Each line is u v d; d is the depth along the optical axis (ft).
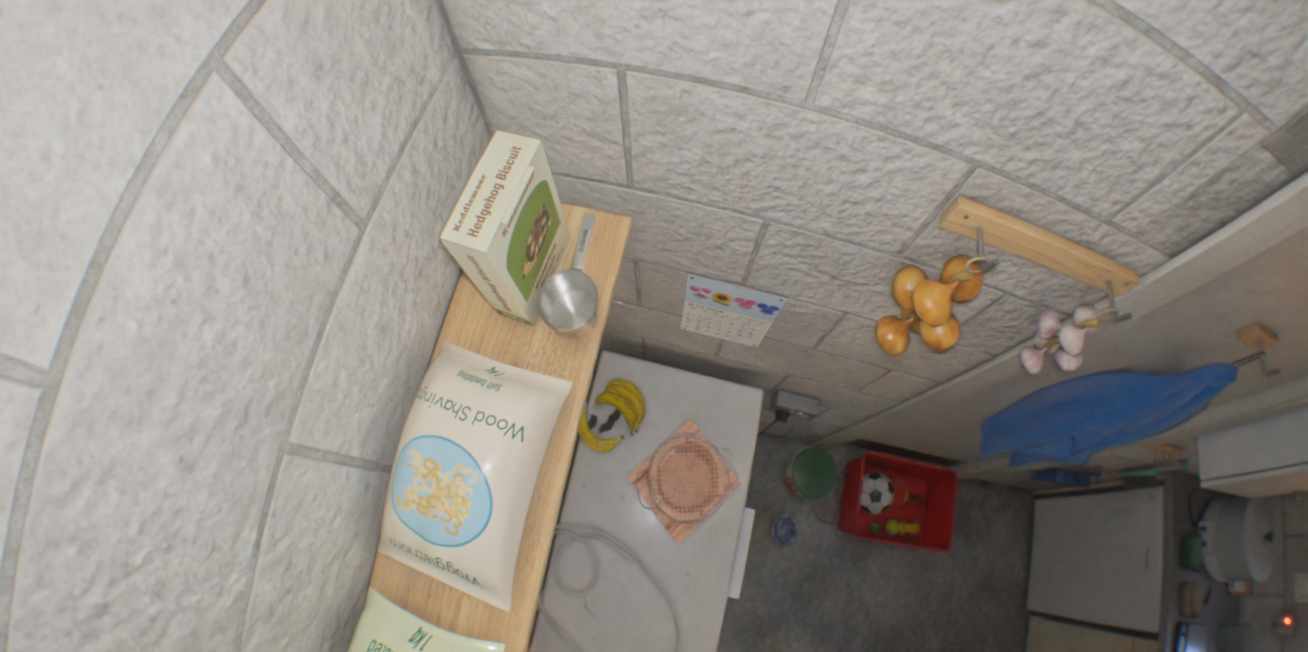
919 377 3.563
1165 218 1.297
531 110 1.918
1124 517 4.552
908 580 6.370
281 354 1.123
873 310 2.779
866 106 1.469
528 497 1.720
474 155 2.018
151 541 0.710
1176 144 1.017
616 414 4.341
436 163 1.734
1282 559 2.820
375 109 1.297
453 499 1.506
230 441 0.961
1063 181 1.398
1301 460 1.726
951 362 3.126
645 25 1.411
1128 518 4.477
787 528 6.632
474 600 1.709
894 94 1.382
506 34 1.543
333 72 1.072
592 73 1.658
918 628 6.134
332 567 1.457
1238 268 1.353
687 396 4.414
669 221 2.497
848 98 1.464
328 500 1.415
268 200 0.972
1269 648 2.625
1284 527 2.908
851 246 2.253
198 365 0.836
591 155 2.129
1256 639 2.851
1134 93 0.968
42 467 0.449
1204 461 2.704
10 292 0.373
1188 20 0.699
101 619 0.553
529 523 1.811
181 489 0.803
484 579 1.565
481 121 1.998
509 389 1.714
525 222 1.664
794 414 4.924
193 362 0.820
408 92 1.436
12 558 0.372
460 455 1.543
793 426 6.225
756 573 6.457
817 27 1.255
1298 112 0.650
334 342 1.355
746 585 6.405
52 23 0.337
